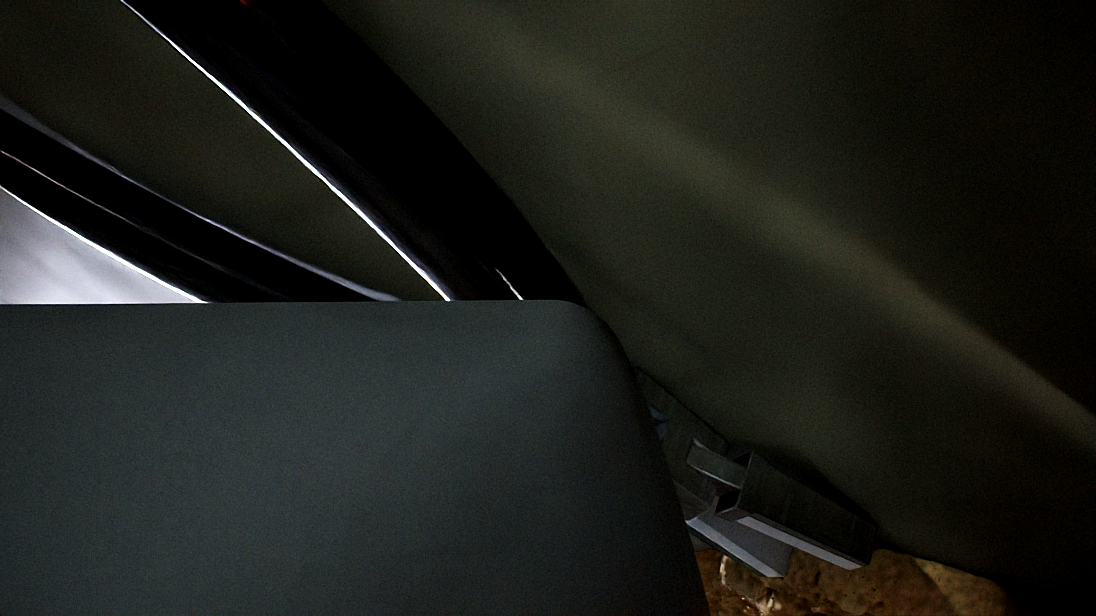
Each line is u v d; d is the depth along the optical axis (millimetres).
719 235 88
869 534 121
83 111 113
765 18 65
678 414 116
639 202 88
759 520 118
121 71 102
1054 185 67
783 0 63
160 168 118
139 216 118
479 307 59
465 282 93
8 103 119
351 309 60
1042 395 89
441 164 86
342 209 109
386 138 81
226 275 118
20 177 116
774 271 89
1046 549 116
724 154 79
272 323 54
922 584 127
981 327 84
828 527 119
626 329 108
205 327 53
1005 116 64
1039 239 72
